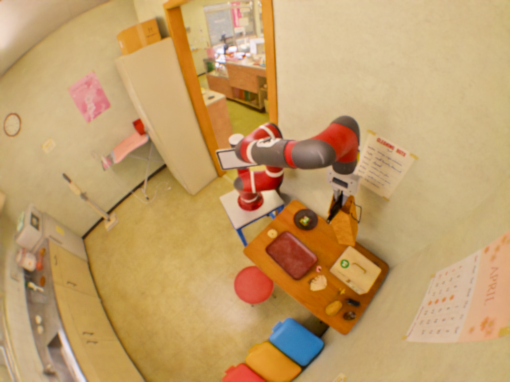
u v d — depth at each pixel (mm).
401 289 731
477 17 124
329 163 441
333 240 1203
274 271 1113
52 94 944
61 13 391
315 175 1113
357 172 857
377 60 463
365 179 845
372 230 1032
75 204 1740
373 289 979
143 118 1557
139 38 957
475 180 413
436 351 244
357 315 901
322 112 783
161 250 1939
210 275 1768
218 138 2448
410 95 461
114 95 1577
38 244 1064
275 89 864
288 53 677
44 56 629
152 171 2586
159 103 1395
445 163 491
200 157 2124
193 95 1561
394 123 571
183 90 1496
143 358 1192
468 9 129
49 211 1409
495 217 306
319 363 857
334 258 1130
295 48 638
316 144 434
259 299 1235
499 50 131
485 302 194
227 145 2651
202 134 1960
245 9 4502
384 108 565
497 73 179
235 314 1534
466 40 203
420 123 492
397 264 1017
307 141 453
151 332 1382
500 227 265
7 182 752
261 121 3244
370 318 814
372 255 1111
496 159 310
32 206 1117
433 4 202
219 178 2514
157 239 2022
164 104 1437
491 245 277
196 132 1887
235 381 876
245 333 1424
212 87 3898
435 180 560
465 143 391
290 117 944
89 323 1023
